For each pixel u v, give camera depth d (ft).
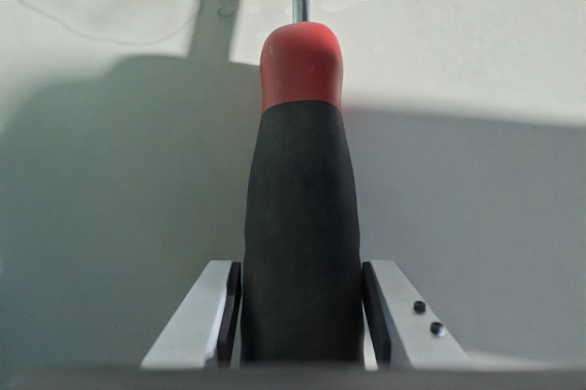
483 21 0.573
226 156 0.525
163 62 0.555
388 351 0.341
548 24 0.572
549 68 0.557
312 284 0.384
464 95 0.547
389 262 0.431
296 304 0.380
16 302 0.482
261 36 0.565
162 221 0.505
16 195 0.512
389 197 0.514
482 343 0.475
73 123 0.534
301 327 0.374
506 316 0.482
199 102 0.542
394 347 0.330
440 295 0.487
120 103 0.541
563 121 0.539
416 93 0.547
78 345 0.472
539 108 0.543
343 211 0.409
